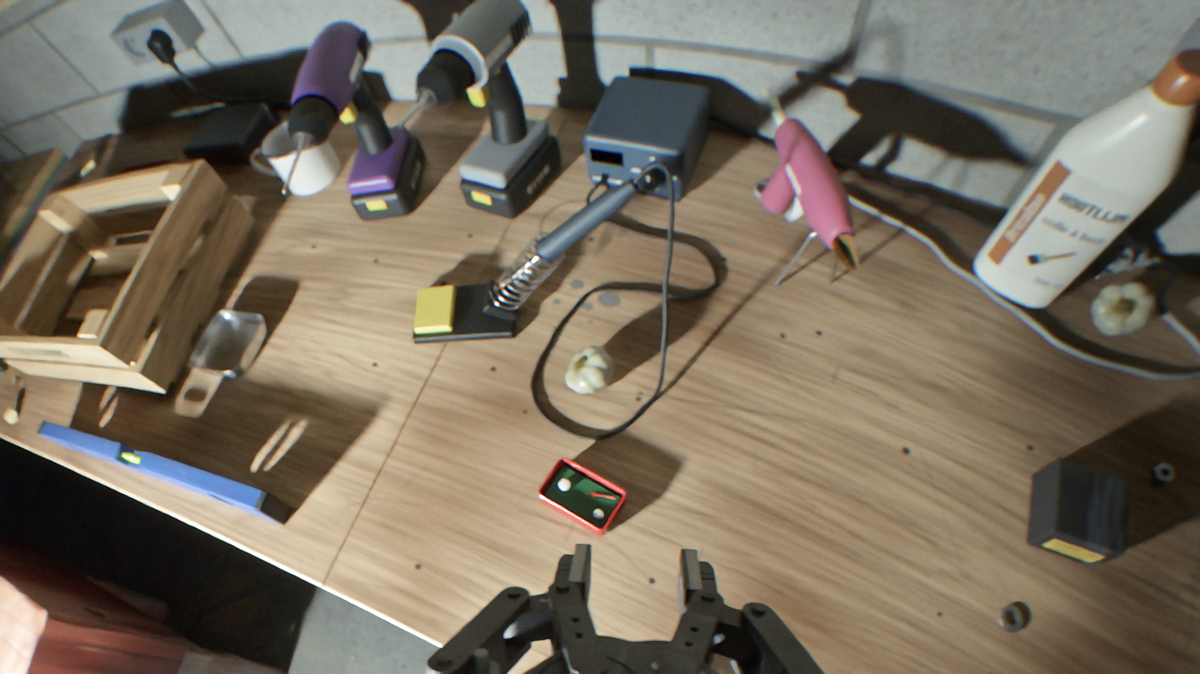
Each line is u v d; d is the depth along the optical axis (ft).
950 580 1.166
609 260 1.647
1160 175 0.560
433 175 1.961
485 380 1.810
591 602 1.624
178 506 2.309
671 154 1.354
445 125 1.959
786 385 1.395
